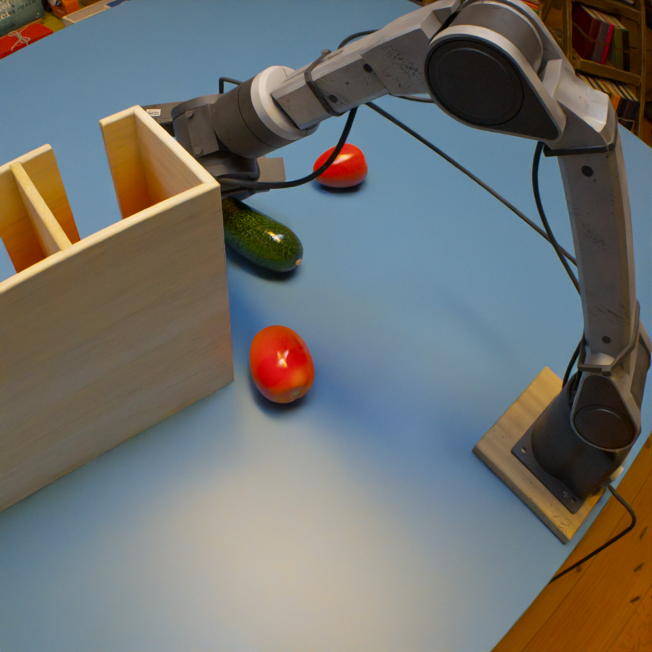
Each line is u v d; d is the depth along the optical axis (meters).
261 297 0.663
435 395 0.601
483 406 0.593
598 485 0.492
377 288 0.662
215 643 0.510
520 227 0.700
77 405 0.509
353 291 0.662
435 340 0.630
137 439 0.598
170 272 0.444
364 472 0.571
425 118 0.802
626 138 0.801
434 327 0.637
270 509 0.560
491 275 0.666
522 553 0.524
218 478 0.576
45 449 0.533
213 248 0.448
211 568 0.539
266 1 0.995
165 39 0.934
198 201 0.401
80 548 0.553
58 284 0.392
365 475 0.569
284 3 0.989
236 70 0.870
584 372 0.403
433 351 0.624
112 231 0.384
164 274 0.442
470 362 0.616
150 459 0.588
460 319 0.640
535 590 0.507
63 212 0.489
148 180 0.504
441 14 0.286
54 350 0.441
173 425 0.602
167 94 0.847
